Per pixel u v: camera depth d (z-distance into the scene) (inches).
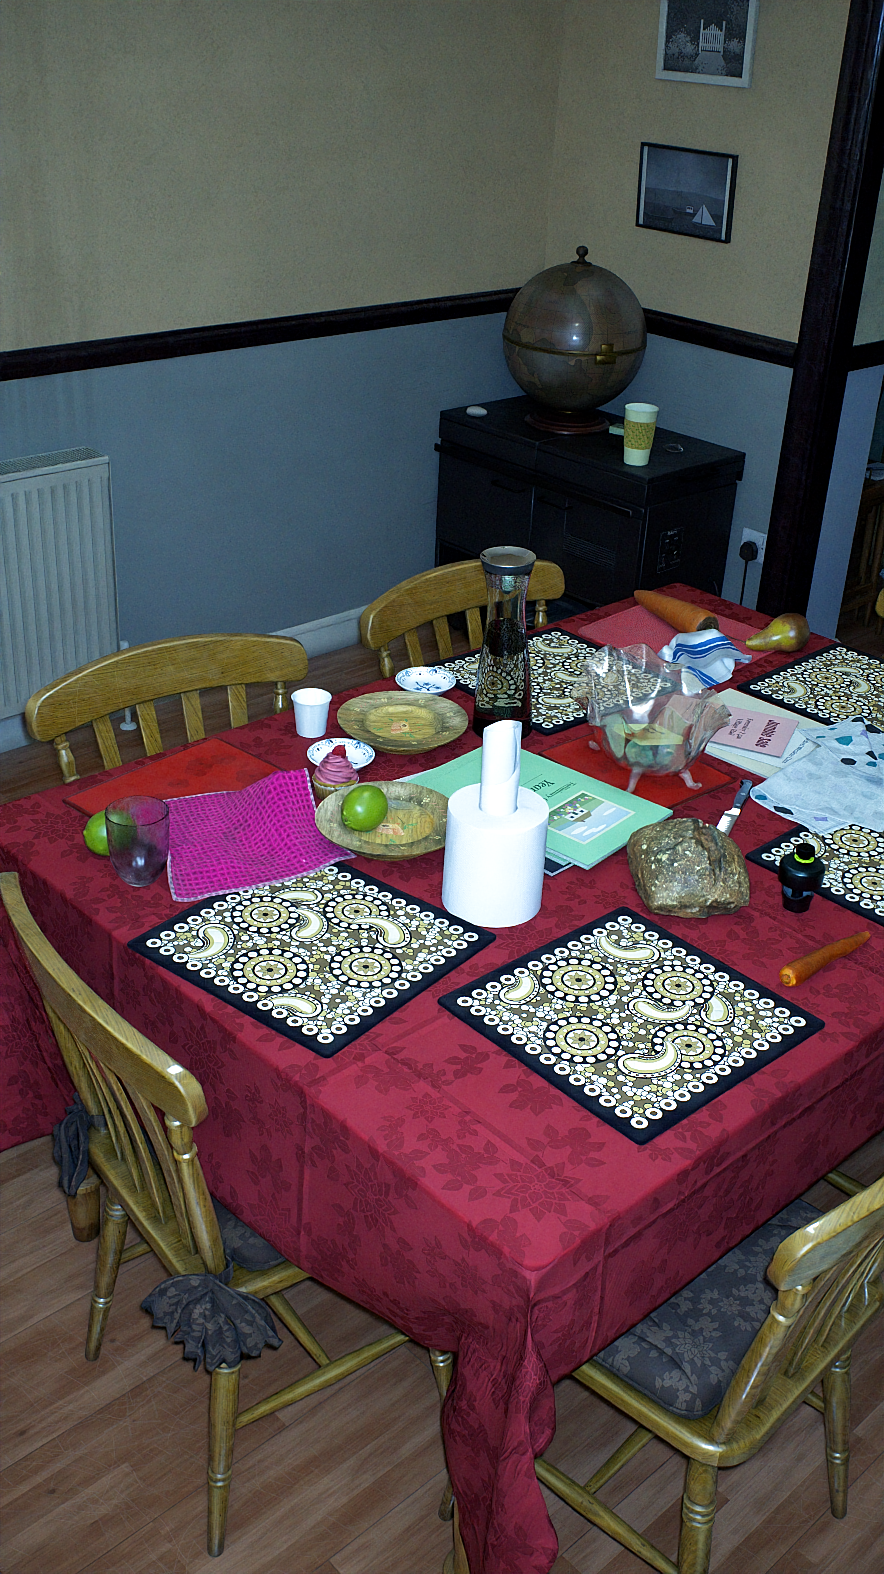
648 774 88.61
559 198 172.51
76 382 140.64
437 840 78.63
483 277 171.08
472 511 172.49
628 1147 60.25
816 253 149.57
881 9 137.79
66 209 133.44
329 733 91.62
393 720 92.17
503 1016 67.22
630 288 161.75
